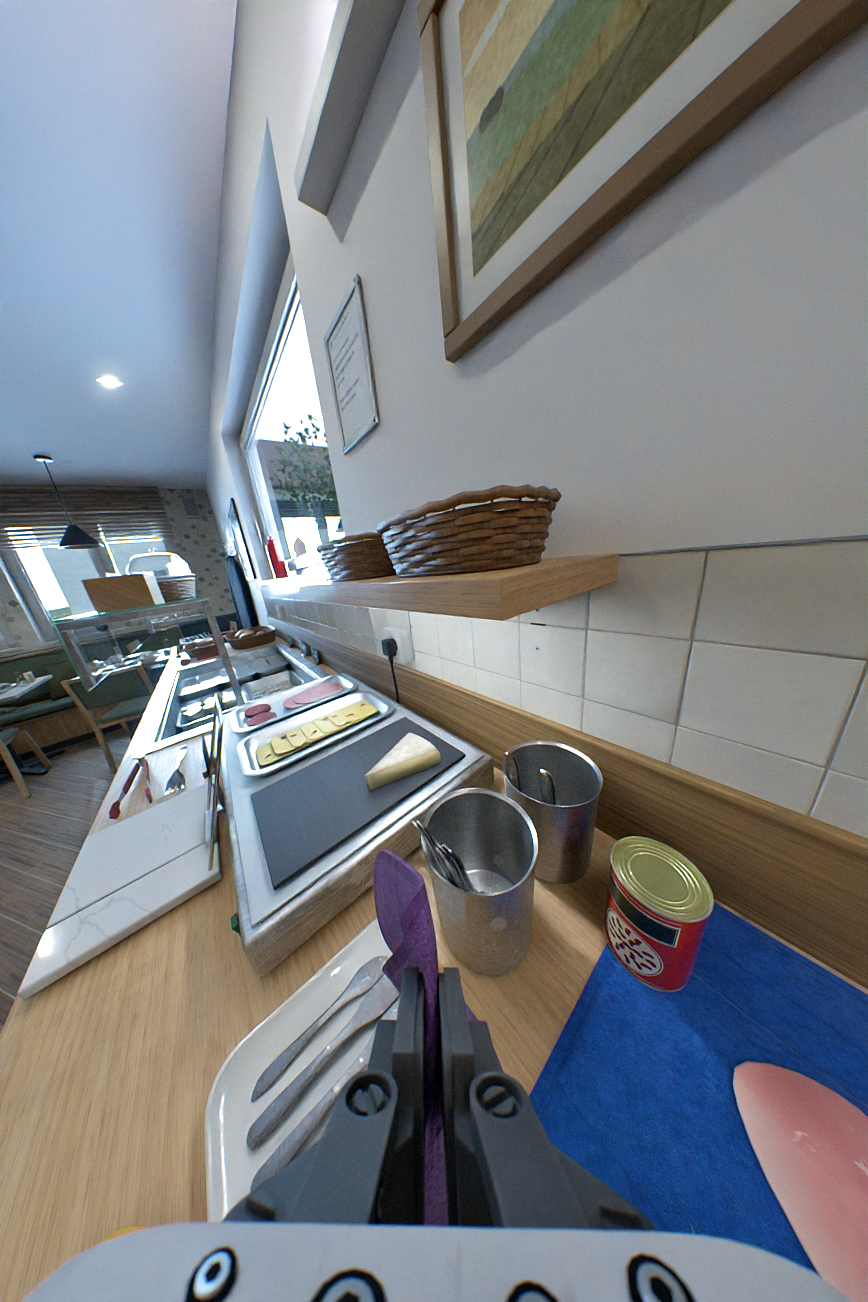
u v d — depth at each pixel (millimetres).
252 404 1455
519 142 270
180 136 720
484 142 292
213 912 378
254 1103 227
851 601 208
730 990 257
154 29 560
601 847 398
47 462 2229
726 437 235
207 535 3565
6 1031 287
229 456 1894
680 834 335
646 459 278
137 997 303
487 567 272
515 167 279
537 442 353
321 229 545
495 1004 270
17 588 2777
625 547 313
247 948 282
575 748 414
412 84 339
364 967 300
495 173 293
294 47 465
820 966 263
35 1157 216
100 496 2920
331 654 1219
